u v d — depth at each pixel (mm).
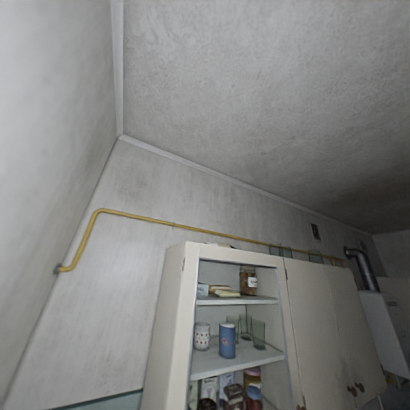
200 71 627
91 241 716
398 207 1548
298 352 677
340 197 1456
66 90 374
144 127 899
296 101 704
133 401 606
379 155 955
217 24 505
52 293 602
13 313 407
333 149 940
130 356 646
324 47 535
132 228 819
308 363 682
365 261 1685
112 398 583
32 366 523
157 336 632
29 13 240
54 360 549
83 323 614
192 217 1015
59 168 434
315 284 891
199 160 1127
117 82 677
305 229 1610
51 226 477
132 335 672
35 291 489
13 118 260
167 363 479
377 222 1951
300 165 1093
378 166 1043
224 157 1078
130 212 842
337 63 571
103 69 533
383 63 561
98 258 707
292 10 467
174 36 539
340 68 584
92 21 400
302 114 757
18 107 264
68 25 324
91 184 731
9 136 262
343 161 1026
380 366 919
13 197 305
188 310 524
